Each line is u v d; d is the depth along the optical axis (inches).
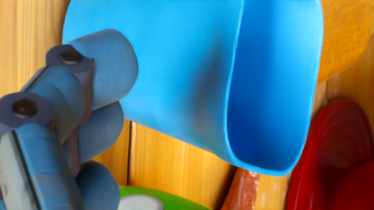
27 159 6.31
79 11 13.77
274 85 13.79
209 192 18.29
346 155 23.01
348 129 22.77
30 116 6.73
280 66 13.77
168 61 12.29
